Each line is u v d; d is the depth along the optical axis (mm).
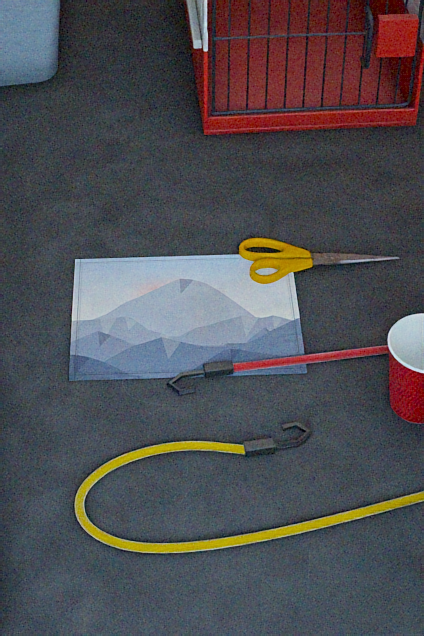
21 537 1180
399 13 1716
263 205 1562
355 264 1480
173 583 1143
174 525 1193
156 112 1716
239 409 1306
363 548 1173
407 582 1143
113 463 1238
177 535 1184
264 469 1246
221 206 1560
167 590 1137
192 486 1229
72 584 1140
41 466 1246
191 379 1338
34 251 1494
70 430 1282
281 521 1197
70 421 1292
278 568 1156
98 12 1928
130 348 1368
